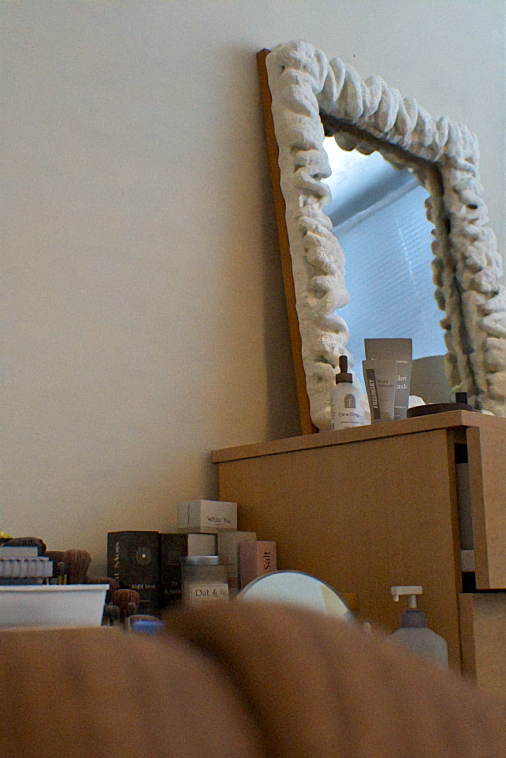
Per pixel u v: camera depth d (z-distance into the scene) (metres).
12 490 1.229
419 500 1.191
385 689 0.247
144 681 0.218
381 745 0.233
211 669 0.247
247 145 1.625
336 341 1.508
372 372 1.387
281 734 0.229
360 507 1.252
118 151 1.431
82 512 1.295
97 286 1.368
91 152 1.396
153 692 0.217
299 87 1.613
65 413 1.300
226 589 1.244
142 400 1.393
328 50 1.816
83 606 0.936
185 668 0.234
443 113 2.058
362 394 1.522
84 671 0.214
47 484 1.265
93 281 1.365
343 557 1.262
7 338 1.257
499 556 1.134
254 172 1.626
